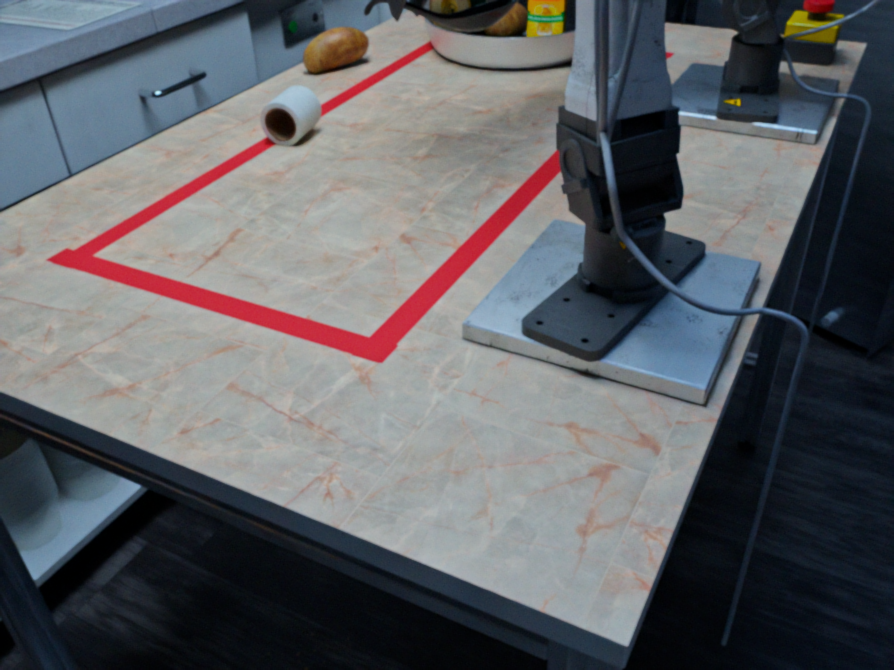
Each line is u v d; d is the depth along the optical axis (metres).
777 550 1.505
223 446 0.575
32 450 1.596
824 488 1.624
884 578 1.449
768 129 0.970
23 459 1.583
